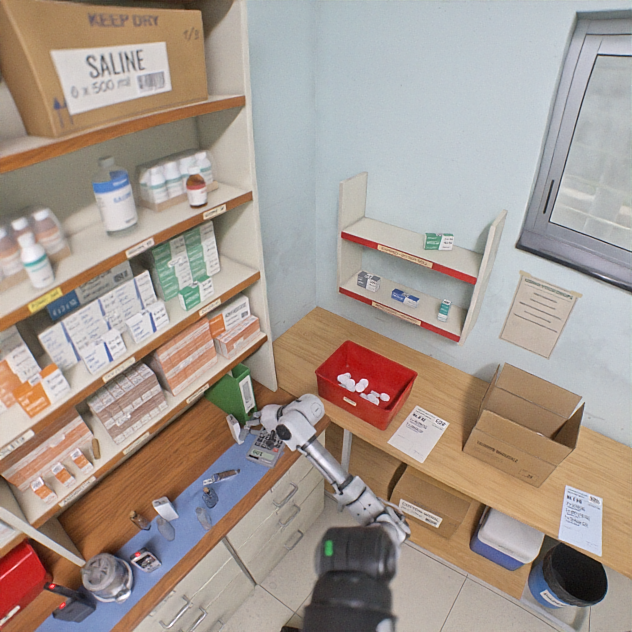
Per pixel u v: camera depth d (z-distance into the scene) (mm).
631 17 743
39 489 694
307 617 424
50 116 483
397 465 1909
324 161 1418
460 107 1013
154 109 631
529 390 1183
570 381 1244
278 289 1578
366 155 1299
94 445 847
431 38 939
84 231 767
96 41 488
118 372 780
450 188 1180
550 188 1057
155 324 853
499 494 1082
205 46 752
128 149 785
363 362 1473
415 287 1478
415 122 1125
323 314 1803
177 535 954
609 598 1434
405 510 1635
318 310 1827
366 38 1048
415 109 1100
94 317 775
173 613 922
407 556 1672
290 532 1503
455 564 1476
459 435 1272
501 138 992
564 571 1499
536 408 1195
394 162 1250
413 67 1023
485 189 1109
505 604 1446
